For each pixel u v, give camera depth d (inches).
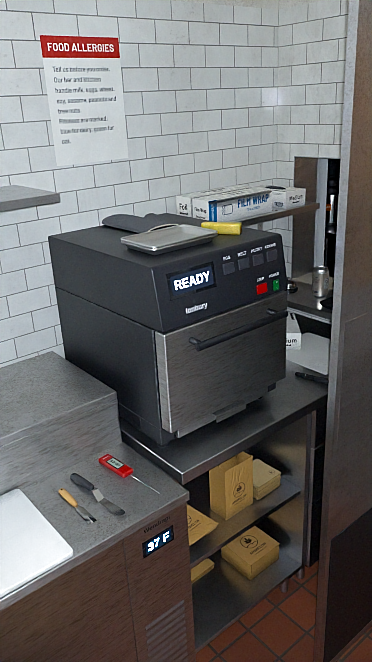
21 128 67.05
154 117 78.52
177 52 78.13
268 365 67.65
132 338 60.34
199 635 74.54
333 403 58.08
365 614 77.87
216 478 73.97
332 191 161.46
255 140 92.07
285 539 86.25
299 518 82.21
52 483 58.99
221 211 78.96
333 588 69.07
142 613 57.95
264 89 90.38
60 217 73.36
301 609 84.37
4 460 56.20
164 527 56.60
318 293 90.79
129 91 74.96
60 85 68.64
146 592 57.48
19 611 47.34
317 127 88.28
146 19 73.78
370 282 56.14
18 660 48.71
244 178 92.74
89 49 69.79
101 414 62.63
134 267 56.04
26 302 73.45
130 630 57.32
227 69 84.52
